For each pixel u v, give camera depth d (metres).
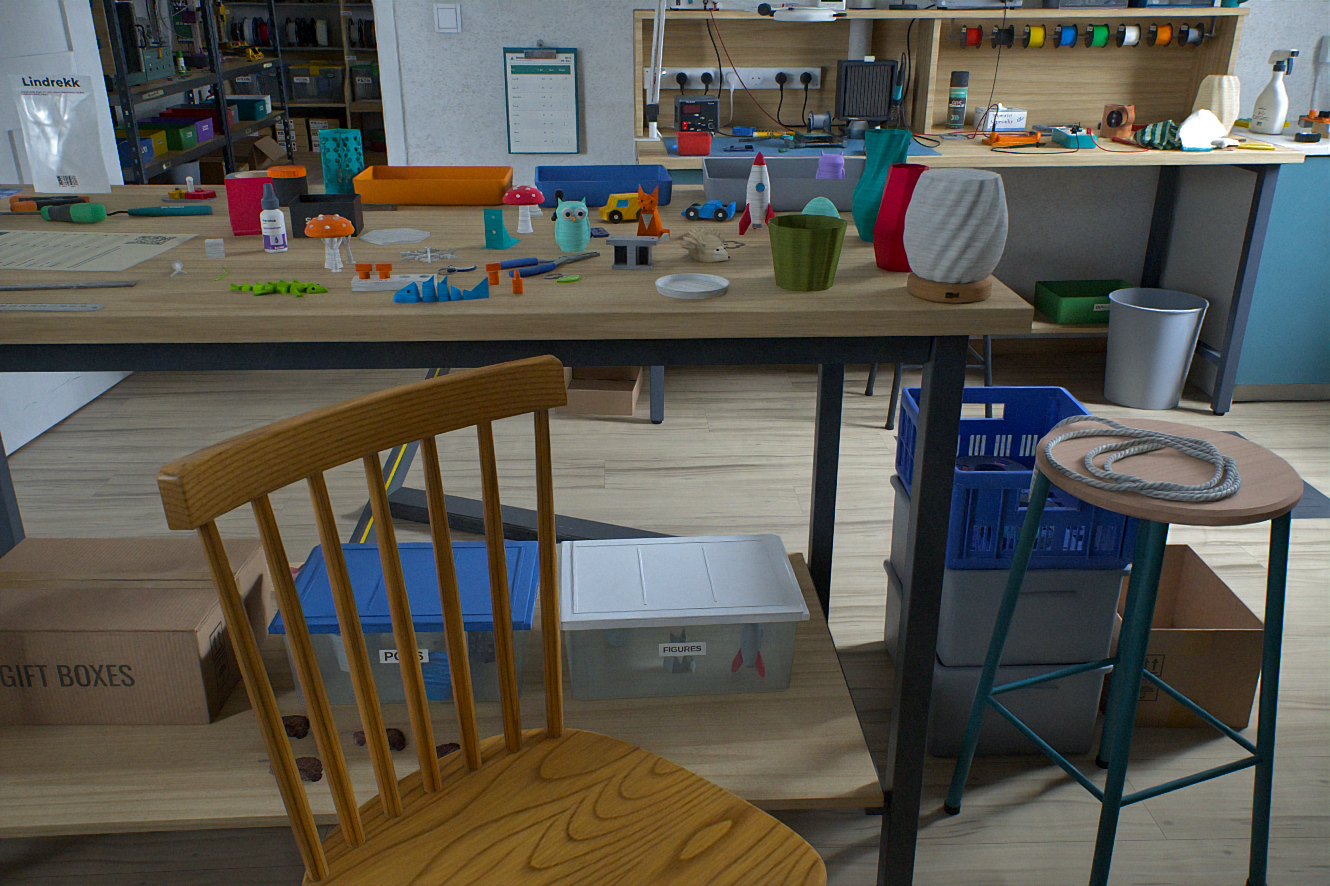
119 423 3.389
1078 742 1.952
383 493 1.084
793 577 1.778
